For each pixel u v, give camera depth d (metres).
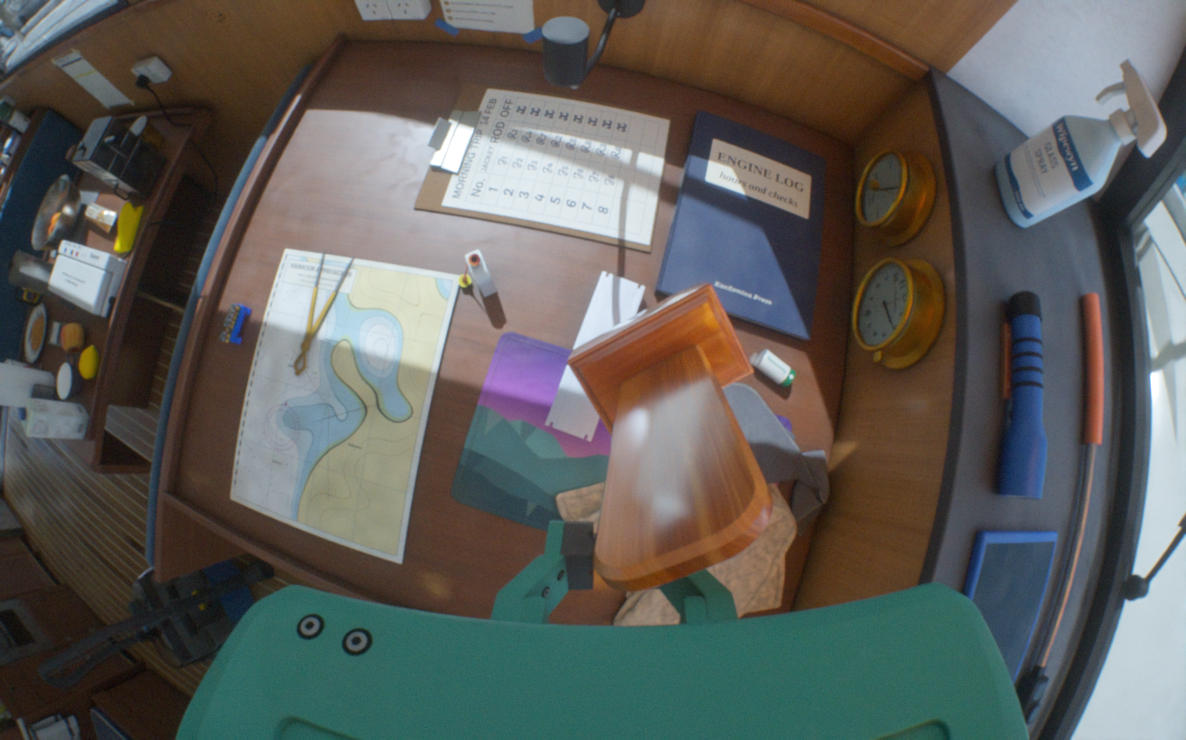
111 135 0.542
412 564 0.472
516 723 0.068
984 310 0.315
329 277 0.515
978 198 0.336
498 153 0.550
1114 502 0.288
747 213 0.535
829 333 0.533
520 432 0.500
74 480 1.253
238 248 0.524
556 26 0.241
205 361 0.497
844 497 0.458
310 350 0.500
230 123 0.889
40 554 1.140
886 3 0.322
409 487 0.480
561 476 0.494
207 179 1.310
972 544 0.280
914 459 0.356
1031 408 0.265
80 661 0.801
